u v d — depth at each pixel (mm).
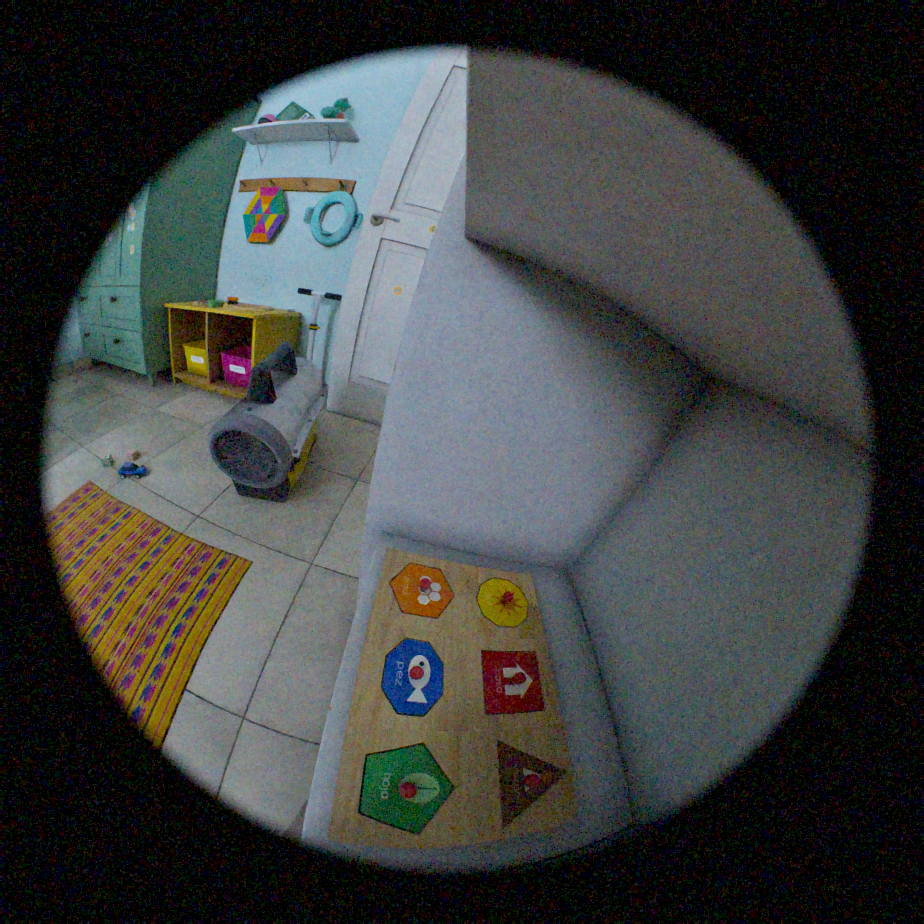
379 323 1064
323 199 824
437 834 63
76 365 589
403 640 190
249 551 529
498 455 240
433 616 214
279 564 541
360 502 837
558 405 213
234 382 1052
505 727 140
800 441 94
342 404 1263
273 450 530
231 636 351
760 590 100
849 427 50
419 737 121
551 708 158
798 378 67
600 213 63
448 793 90
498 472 250
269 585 486
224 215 773
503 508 275
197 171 448
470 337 186
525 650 206
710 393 183
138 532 380
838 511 60
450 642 196
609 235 75
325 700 337
